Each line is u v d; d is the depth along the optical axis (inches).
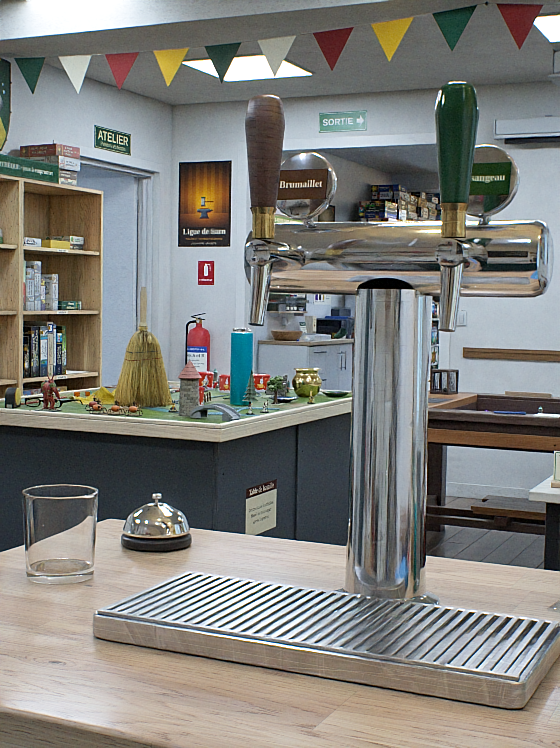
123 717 31.12
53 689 33.23
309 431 143.46
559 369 268.63
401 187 446.95
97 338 255.10
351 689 33.69
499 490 276.18
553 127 261.46
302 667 34.82
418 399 41.81
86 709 31.67
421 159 371.79
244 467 126.78
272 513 134.22
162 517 51.59
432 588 45.71
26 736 31.34
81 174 323.24
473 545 225.20
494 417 191.99
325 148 290.91
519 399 229.18
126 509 125.50
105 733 30.22
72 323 257.78
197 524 121.72
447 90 36.46
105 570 47.71
